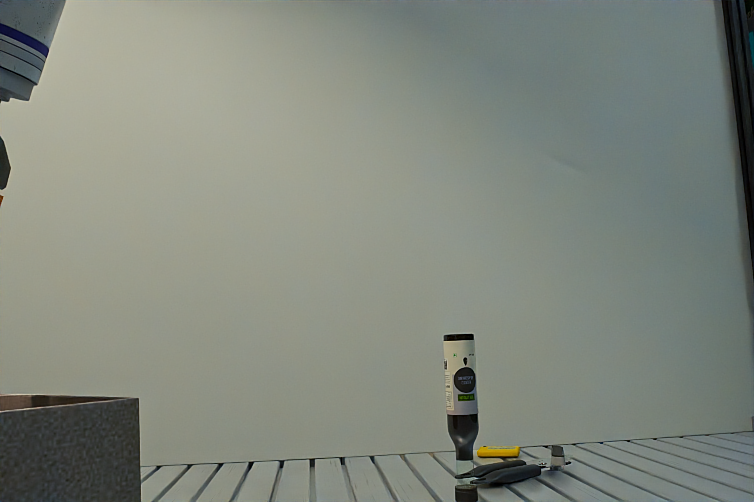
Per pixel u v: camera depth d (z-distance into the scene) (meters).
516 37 1.292
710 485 0.831
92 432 0.559
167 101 1.217
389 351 1.198
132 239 1.182
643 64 1.309
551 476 0.938
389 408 1.186
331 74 1.250
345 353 1.191
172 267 1.182
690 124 1.302
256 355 1.177
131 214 1.187
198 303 1.179
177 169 1.204
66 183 1.184
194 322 1.174
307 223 1.213
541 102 1.280
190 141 1.212
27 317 1.150
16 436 0.504
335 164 1.230
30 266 1.161
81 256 1.171
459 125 1.260
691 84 1.313
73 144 1.193
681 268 1.265
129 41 1.225
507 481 0.897
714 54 1.326
